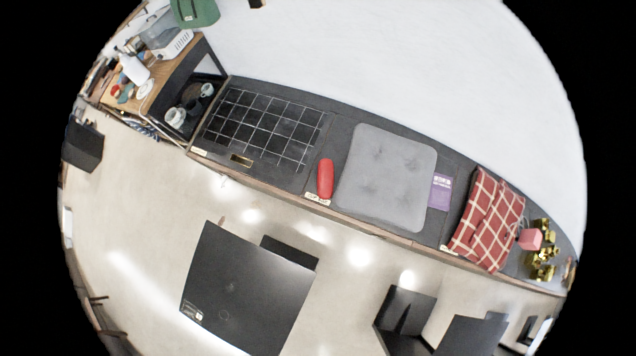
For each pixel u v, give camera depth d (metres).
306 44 0.620
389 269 1.219
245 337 0.526
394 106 0.784
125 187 1.350
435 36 0.395
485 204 0.768
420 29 0.398
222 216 1.292
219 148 0.879
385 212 0.773
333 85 0.809
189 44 0.606
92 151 1.218
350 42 0.551
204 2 0.370
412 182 0.791
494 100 0.476
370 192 0.796
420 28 0.394
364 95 0.797
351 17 0.450
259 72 0.876
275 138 0.878
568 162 0.365
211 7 0.408
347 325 1.166
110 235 1.281
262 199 1.305
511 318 1.087
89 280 1.182
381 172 0.803
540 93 0.295
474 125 0.643
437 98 0.625
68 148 0.704
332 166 0.821
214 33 0.637
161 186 1.339
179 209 1.306
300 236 1.264
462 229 0.753
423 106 0.703
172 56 0.575
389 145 0.817
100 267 1.223
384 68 0.609
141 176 1.360
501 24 0.210
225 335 0.526
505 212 0.752
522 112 0.426
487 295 1.152
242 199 1.308
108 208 1.324
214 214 1.296
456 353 0.491
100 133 1.367
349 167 0.808
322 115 0.891
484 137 0.667
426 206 0.781
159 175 1.354
